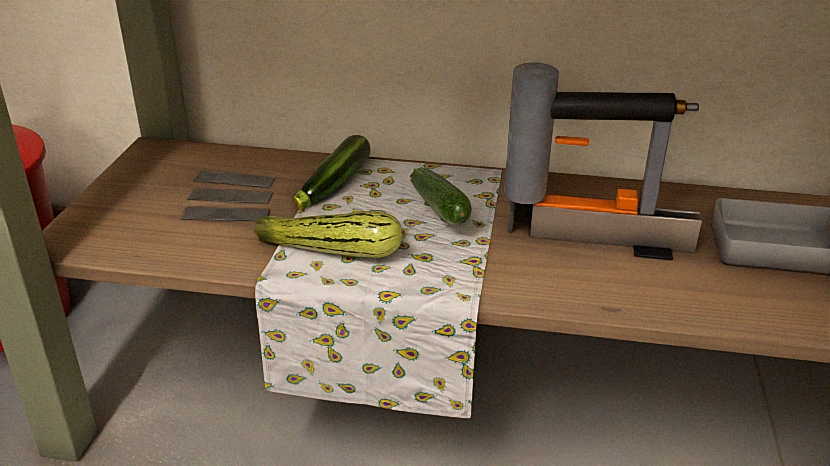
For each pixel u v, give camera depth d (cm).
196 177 126.3
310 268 106.3
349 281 103.8
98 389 130.3
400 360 104.7
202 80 142.0
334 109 140.6
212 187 124.1
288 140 145.4
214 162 130.9
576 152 137.3
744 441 122.1
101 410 126.6
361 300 101.2
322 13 131.9
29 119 152.3
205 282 104.4
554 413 126.7
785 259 105.6
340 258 108.3
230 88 141.9
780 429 124.2
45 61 145.2
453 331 100.8
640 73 128.3
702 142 132.6
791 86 125.5
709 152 133.3
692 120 131.0
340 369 107.4
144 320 145.0
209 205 119.7
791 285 104.1
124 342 140.0
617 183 126.0
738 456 119.6
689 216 109.5
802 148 130.3
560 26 126.6
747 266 107.3
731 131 130.8
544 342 140.7
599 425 124.6
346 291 102.0
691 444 121.5
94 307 148.0
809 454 120.0
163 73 132.3
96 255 108.7
